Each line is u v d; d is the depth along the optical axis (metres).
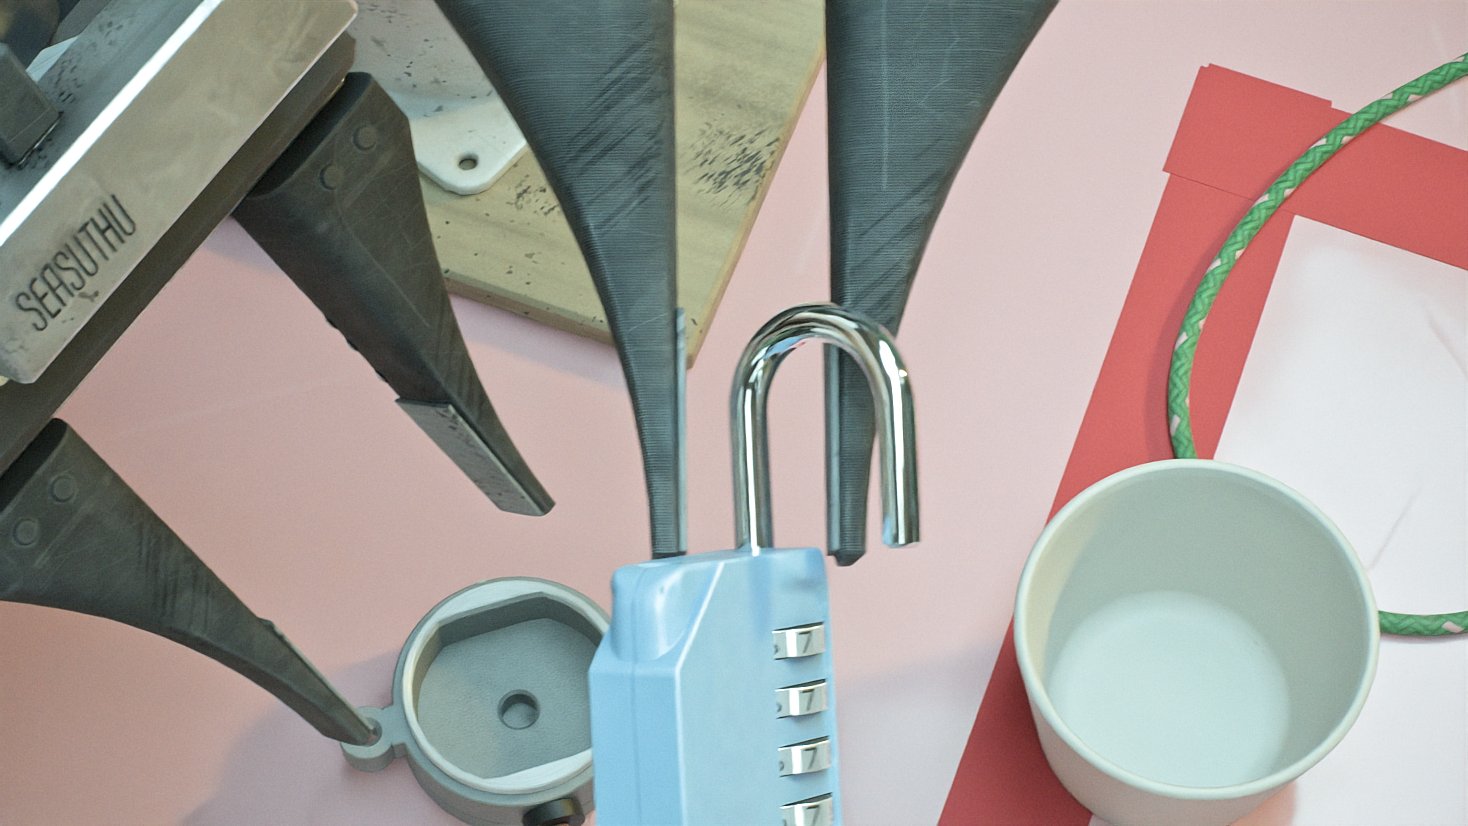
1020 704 0.778
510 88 0.455
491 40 0.454
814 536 0.796
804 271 0.825
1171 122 0.841
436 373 0.653
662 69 0.454
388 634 0.786
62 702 0.780
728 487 0.801
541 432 0.807
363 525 0.798
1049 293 0.822
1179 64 0.848
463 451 0.671
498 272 0.813
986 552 0.794
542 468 0.803
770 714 0.447
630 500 0.800
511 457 0.667
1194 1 0.856
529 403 0.811
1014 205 0.832
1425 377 0.812
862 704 0.778
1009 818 0.766
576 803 0.748
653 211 0.453
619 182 0.452
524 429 0.808
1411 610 0.787
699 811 0.429
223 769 0.773
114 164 0.543
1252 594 0.768
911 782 0.770
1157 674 0.776
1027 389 0.811
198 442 0.807
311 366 0.815
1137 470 0.735
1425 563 0.792
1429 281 0.823
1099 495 0.734
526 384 0.813
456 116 0.825
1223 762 0.767
